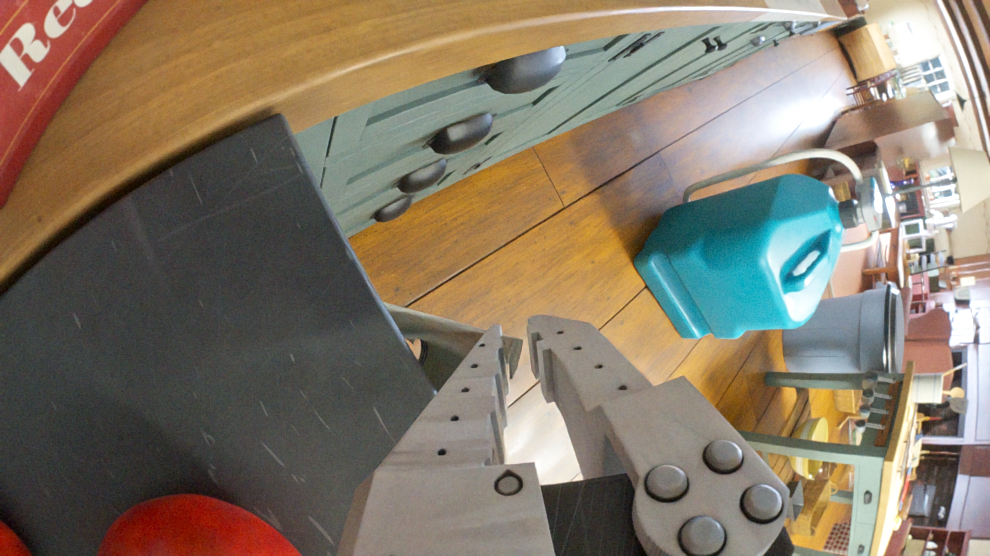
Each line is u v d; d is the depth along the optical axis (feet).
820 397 7.470
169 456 0.308
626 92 3.308
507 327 3.865
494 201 3.943
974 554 3.954
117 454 0.278
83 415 0.264
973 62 7.319
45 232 0.258
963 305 12.829
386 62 0.470
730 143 6.208
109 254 0.300
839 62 14.780
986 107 7.708
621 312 4.533
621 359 0.298
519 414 3.832
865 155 6.887
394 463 0.232
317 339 0.397
